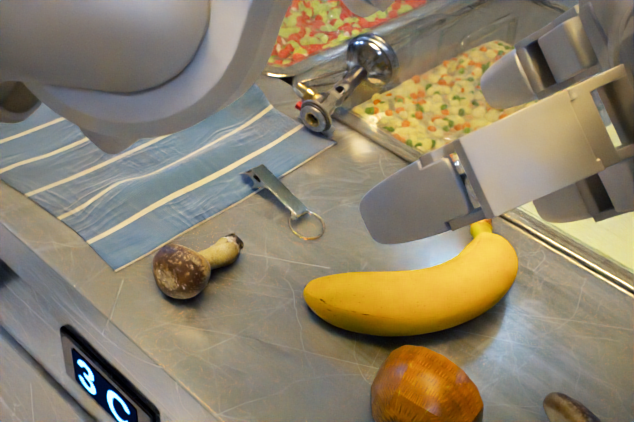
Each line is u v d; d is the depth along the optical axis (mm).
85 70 168
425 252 543
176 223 541
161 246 524
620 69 243
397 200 273
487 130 246
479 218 259
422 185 266
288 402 441
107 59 166
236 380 450
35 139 599
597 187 355
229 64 172
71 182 565
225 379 449
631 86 222
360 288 465
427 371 395
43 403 660
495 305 511
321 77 634
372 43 649
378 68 653
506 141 245
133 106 175
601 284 535
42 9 162
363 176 602
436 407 388
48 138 602
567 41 319
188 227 540
